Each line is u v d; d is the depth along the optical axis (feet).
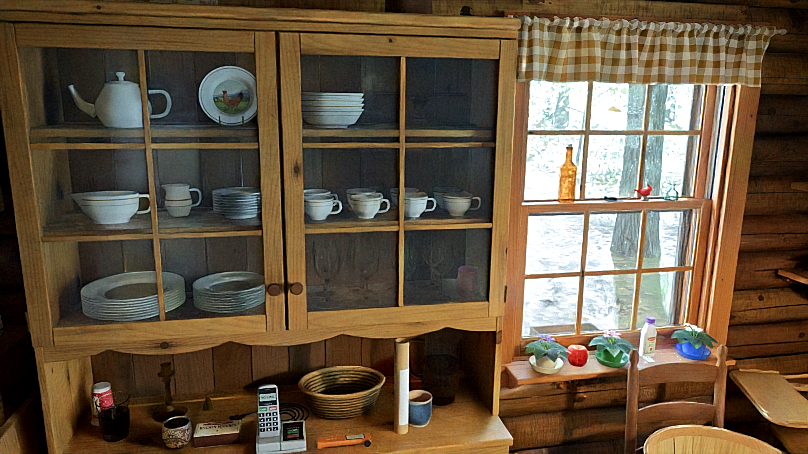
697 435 6.240
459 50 4.925
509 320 6.838
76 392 5.519
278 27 4.649
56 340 4.753
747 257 7.461
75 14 4.343
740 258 7.436
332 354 6.445
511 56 5.027
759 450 5.970
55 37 4.299
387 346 6.559
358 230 5.080
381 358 6.575
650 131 7.079
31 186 4.476
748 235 7.357
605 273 7.185
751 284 7.543
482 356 6.063
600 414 7.500
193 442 5.317
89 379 5.881
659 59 6.308
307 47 4.672
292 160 4.835
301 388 5.705
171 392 6.165
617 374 6.823
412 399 5.782
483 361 6.037
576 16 6.232
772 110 7.042
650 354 7.169
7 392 5.209
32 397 5.413
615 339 6.932
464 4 6.071
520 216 6.670
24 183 4.462
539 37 5.990
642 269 7.290
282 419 5.717
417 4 5.123
